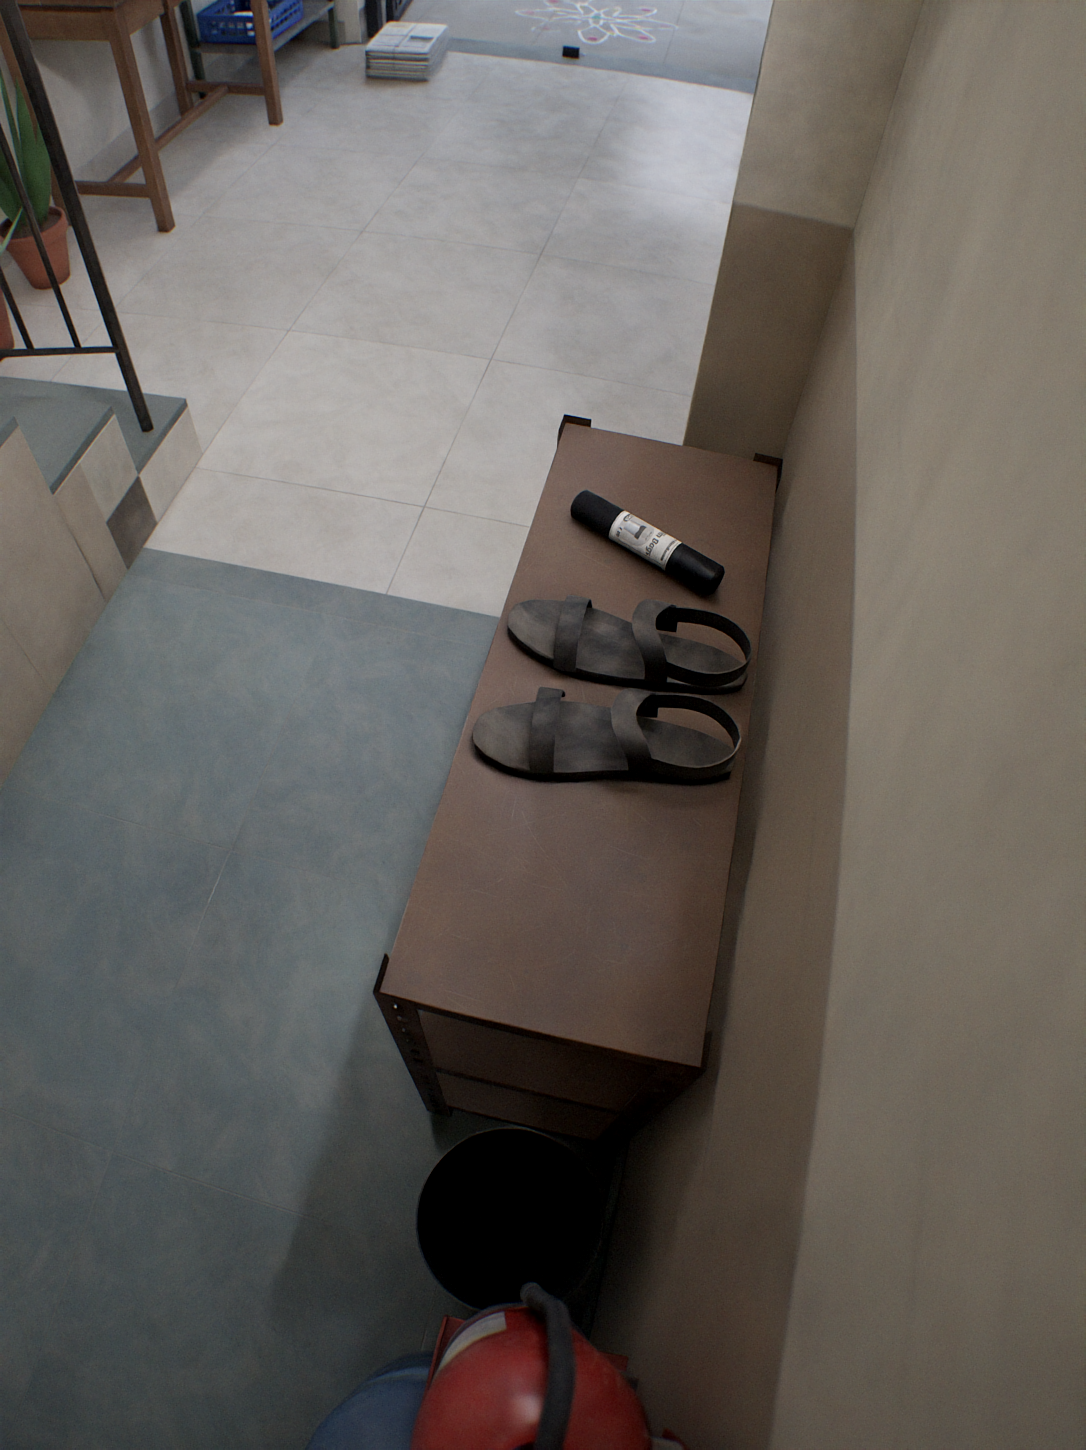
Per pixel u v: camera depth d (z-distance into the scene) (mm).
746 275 1088
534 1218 1309
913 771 459
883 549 615
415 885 851
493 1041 1073
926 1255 300
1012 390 408
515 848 877
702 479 1161
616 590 1053
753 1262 513
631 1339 839
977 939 335
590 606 1012
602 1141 1260
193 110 2963
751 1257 521
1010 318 424
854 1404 316
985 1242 263
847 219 990
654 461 1174
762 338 1160
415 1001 794
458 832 882
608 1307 1056
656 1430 621
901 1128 359
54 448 1652
